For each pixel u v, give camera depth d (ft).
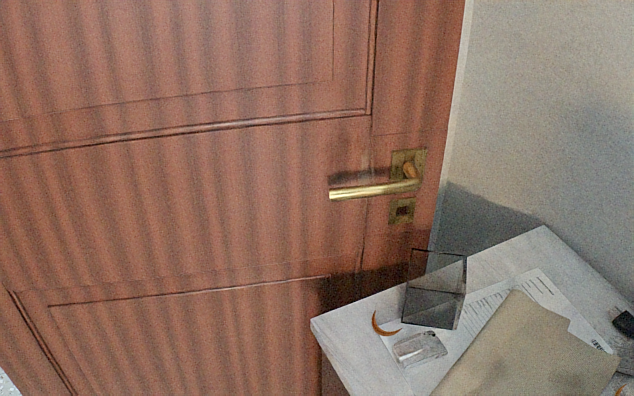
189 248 2.443
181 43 1.850
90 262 2.378
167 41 1.834
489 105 3.165
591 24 2.272
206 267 2.540
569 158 2.669
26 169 2.003
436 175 2.462
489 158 3.312
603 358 2.131
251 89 2.045
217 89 1.996
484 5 2.926
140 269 2.466
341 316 2.401
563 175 2.744
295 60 1.987
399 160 2.334
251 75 1.989
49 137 1.977
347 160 2.309
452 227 3.936
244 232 2.448
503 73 2.963
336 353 2.235
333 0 1.867
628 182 2.334
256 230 2.455
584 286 2.522
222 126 2.097
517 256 2.709
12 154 1.960
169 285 2.614
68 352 2.804
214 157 2.165
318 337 2.346
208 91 1.993
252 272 2.668
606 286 2.515
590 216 2.629
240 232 2.443
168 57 1.873
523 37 2.723
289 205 2.401
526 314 2.368
